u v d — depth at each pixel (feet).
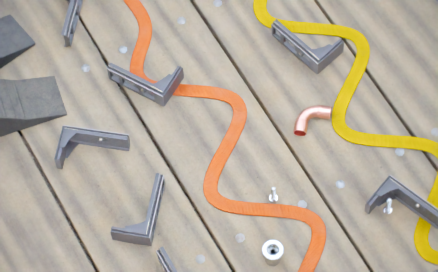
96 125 7.736
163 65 7.912
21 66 7.948
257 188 7.505
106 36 8.025
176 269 7.289
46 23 8.087
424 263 7.247
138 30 8.036
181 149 7.641
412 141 7.598
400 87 7.781
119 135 7.543
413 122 7.667
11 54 7.903
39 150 7.672
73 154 7.651
